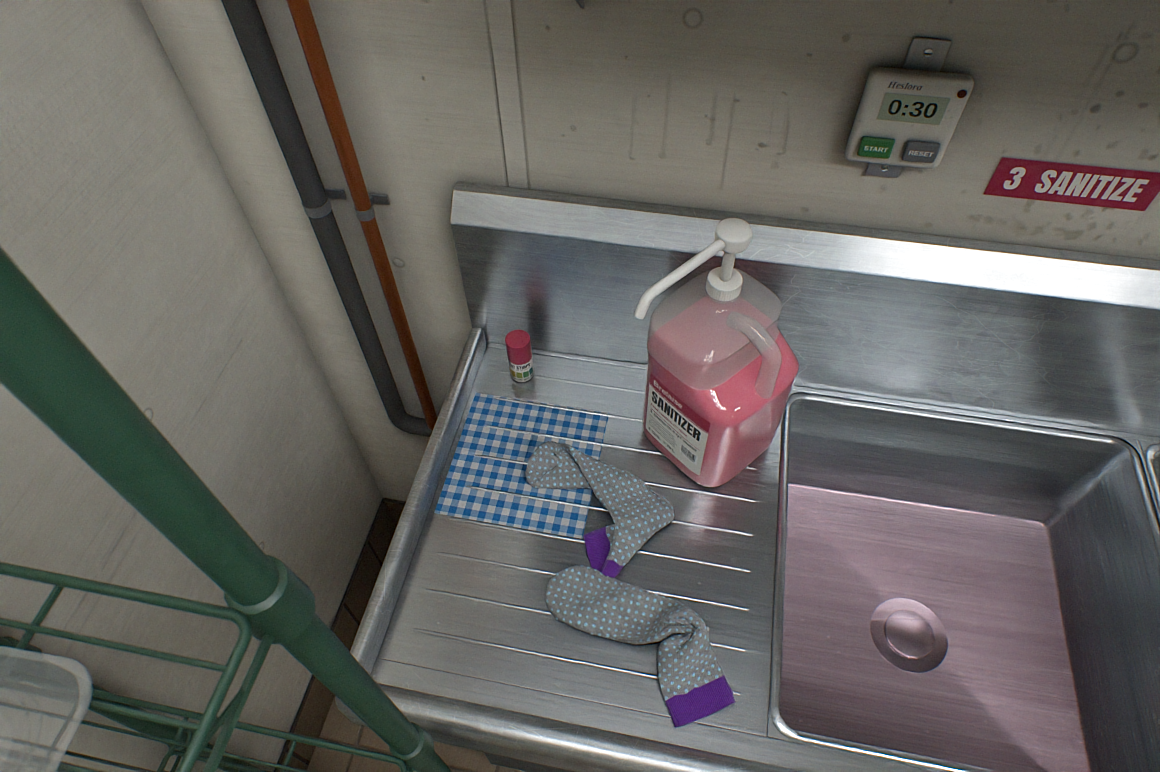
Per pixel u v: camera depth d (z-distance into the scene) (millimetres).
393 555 915
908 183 856
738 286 827
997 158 811
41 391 233
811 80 782
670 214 935
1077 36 698
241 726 703
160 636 1064
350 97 912
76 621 903
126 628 992
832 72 771
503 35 809
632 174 921
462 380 1076
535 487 1007
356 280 1145
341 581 1657
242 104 953
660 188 930
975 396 1046
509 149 927
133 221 900
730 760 776
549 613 906
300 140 935
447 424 1032
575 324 1091
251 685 387
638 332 1078
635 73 814
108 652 965
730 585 925
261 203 1090
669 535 966
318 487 1482
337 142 919
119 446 265
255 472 1247
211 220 1042
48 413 242
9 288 211
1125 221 841
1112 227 850
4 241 738
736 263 937
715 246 768
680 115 844
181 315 1010
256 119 968
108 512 929
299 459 1389
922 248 895
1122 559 1007
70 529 873
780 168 873
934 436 1100
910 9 708
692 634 851
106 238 863
